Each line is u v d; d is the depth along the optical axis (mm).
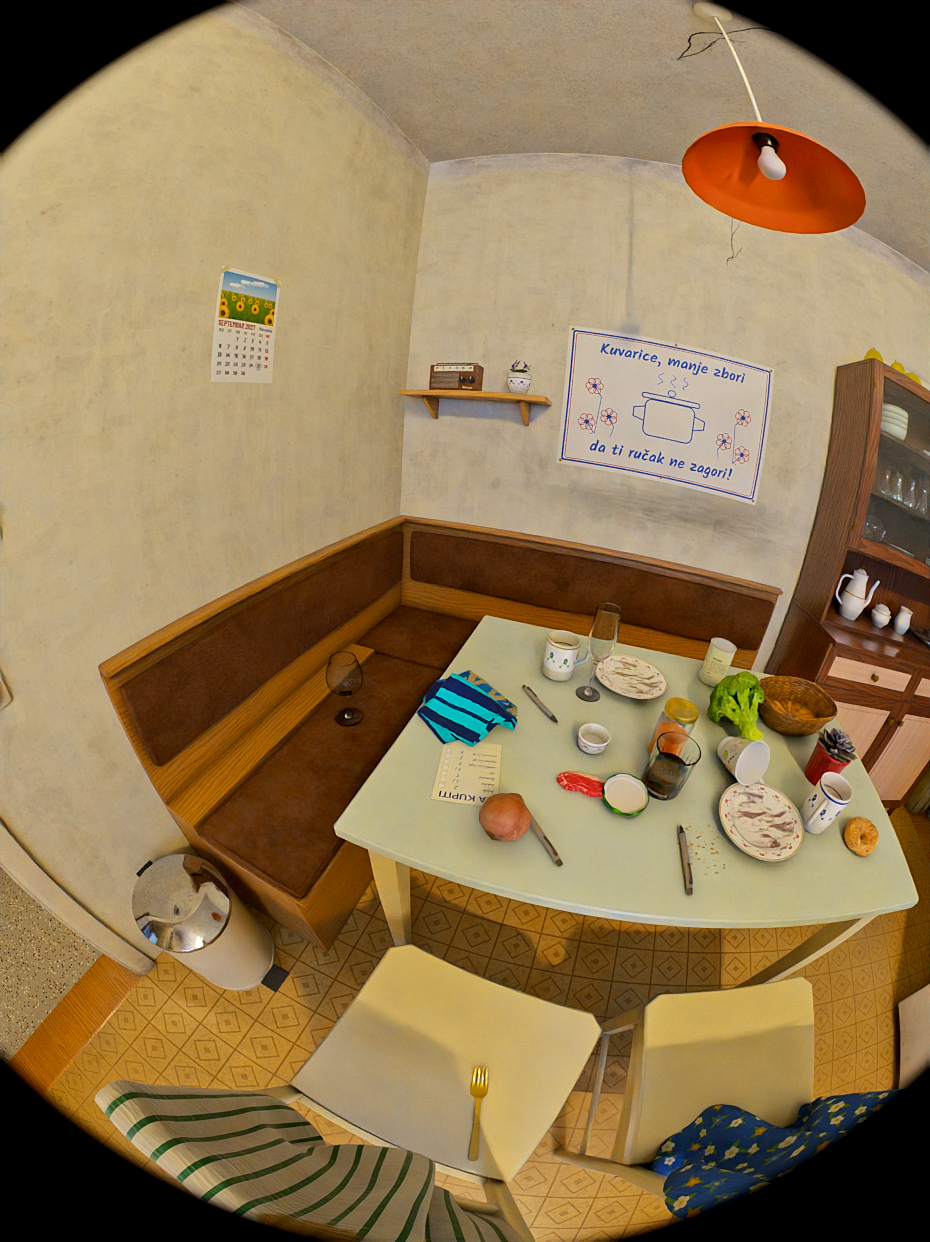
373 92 520
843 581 1210
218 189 428
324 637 1371
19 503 356
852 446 895
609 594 1562
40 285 222
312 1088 264
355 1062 332
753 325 1007
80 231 225
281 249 696
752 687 711
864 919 331
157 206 334
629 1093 289
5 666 361
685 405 1237
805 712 798
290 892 647
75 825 483
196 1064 355
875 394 716
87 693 549
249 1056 447
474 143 885
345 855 878
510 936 936
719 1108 168
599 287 1154
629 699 867
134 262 375
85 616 537
